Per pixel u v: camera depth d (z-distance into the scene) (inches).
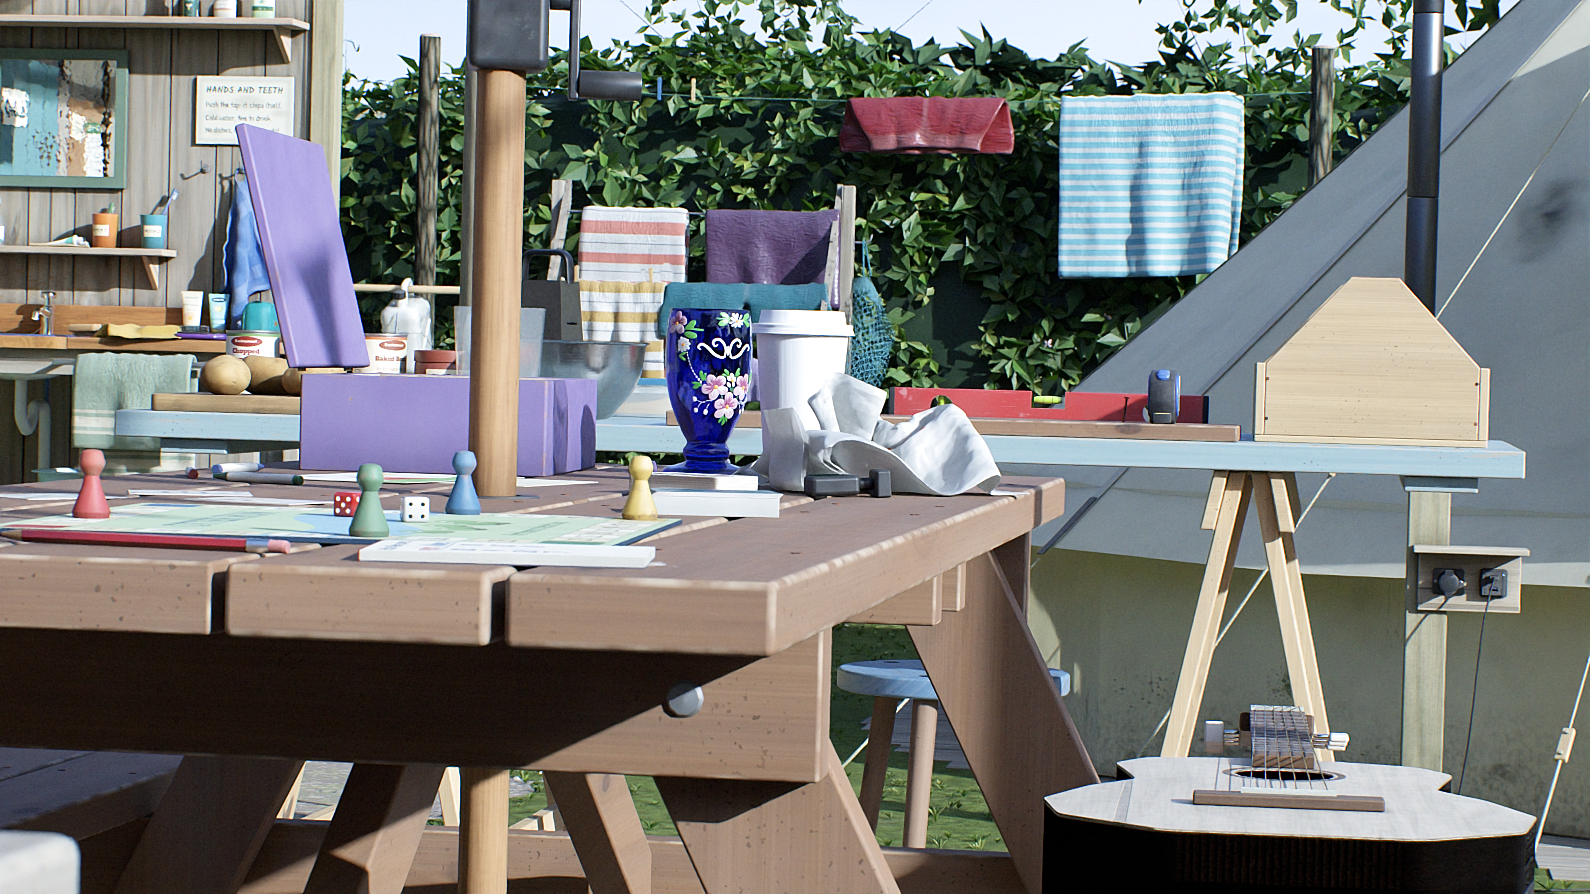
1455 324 291.58
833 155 471.49
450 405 126.91
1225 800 106.19
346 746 82.97
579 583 72.26
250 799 134.08
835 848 82.87
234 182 403.70
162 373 383.41
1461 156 308.35
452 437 126.94
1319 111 454.35
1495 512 269.72
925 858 131.90
